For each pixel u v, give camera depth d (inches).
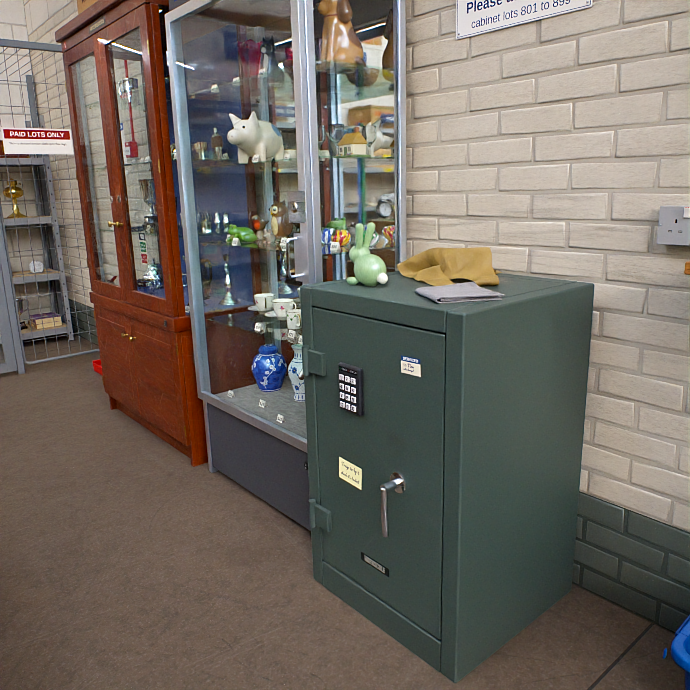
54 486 98.15
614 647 60.86
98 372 158.88
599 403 64.29
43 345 191.43
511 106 66.04
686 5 51.39
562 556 66.55
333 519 67.66
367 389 59.13
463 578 54.59
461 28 68.70
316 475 68.53
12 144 150.68
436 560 55.96
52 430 121.71
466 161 71.85
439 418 52.45
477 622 57.45
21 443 115.63
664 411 59.29
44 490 96.88
